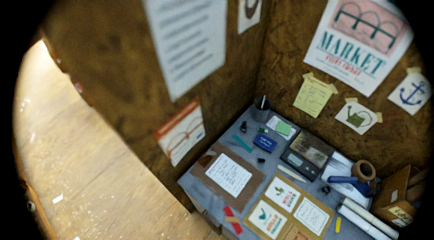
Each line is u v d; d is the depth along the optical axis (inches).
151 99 20.05
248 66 34.94
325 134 39.15
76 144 78.84
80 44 11.52
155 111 21.60
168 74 19.91
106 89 15.11
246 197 33.64
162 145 26.54
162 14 15.27
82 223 60.82
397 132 27.48
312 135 39.31
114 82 15.37
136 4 13.06
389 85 24.24
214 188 34.51
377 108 27.69
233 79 32.99
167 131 25.63
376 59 23.37
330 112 34.72
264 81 41.11
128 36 14.08
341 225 30.75
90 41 11.96
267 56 36.16
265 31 32.42
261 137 40.10
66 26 10.14
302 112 39.61
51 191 66.45
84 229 59.73
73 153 76.32
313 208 32.32
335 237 29.69
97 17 11.42
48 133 81.82
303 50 30.36
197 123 31.18
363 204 32.32
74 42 11.12
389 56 21.87
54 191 66.56
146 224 61.97
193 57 21.52
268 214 31.90
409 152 27.70
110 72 14.57
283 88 38.81
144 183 70.06
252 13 25.88
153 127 22.89
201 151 39.76
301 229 30.44
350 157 38.25
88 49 12.16
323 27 25.63
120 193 67.64
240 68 32.78
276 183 34.94
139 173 72.22
